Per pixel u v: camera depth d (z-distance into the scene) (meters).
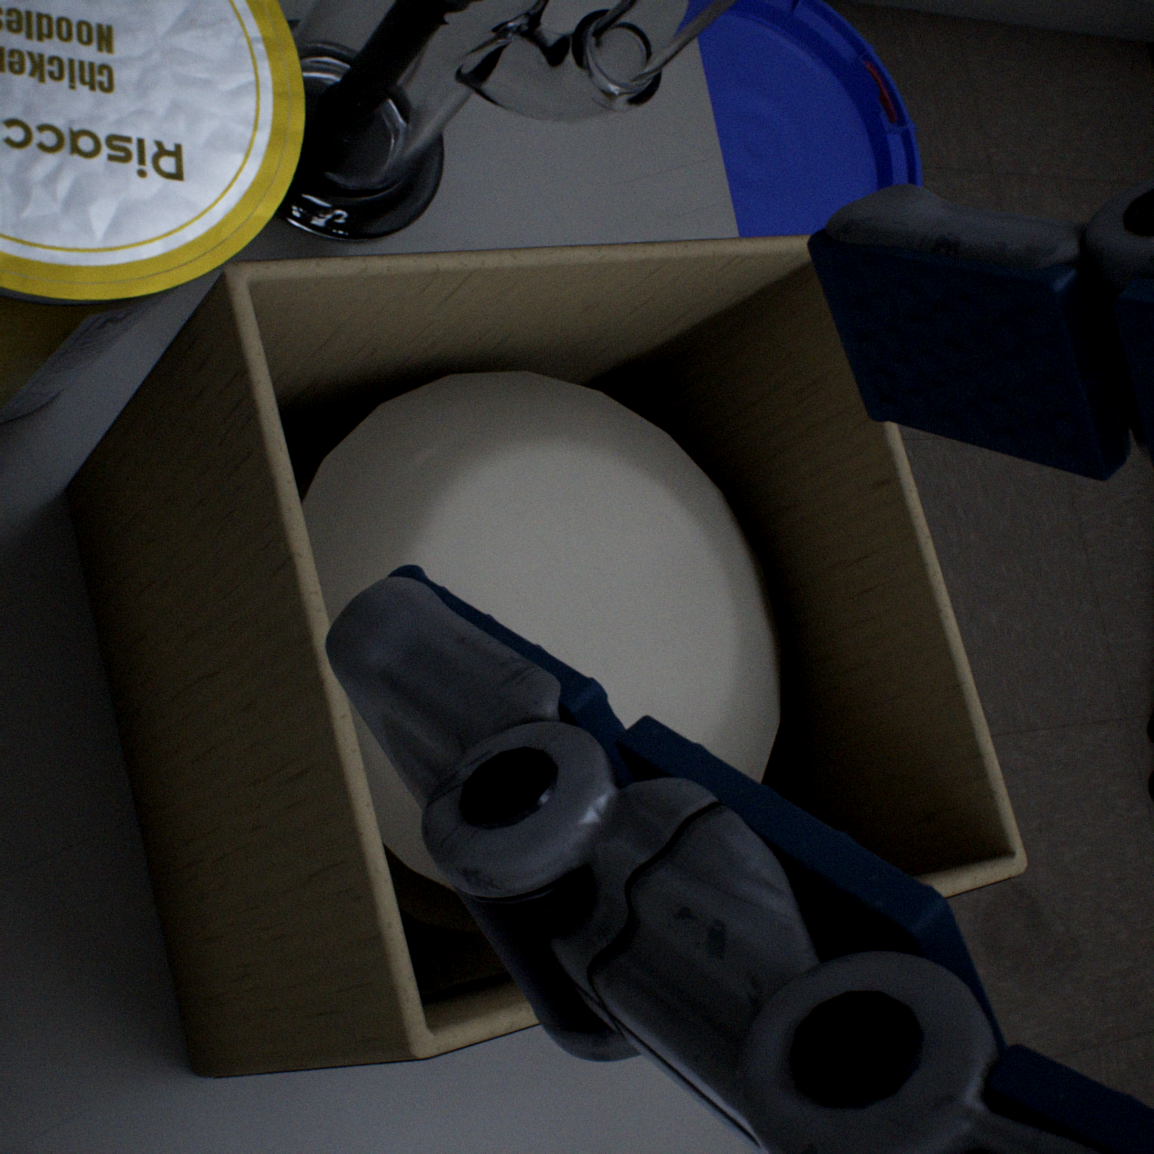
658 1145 0.422
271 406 0.292
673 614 0.353
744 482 0.398
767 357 0.384
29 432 0.396
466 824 0.137
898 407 0.195
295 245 0.440
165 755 0.359
